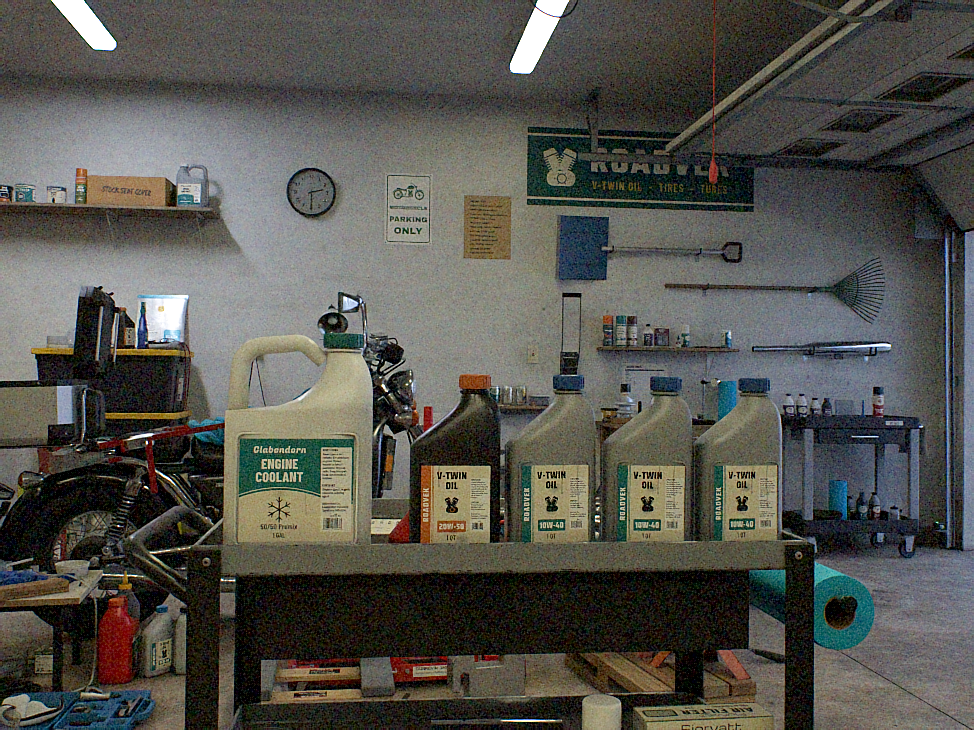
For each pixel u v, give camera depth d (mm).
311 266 6026
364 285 6063
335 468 1177
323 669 3227
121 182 5620
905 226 6489
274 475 1167
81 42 5243
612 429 6072
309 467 1173
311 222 6030
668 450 1235
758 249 6367
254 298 5983
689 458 1243
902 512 6461
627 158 6049
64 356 5312
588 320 6228
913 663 3709
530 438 1221
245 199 5984
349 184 6060
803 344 6395
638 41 5129
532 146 6197
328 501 1175
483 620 1199
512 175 6182
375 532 1433
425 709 1601
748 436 1254
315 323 6024
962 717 3118
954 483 6317
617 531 1228
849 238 6442
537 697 1623
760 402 1268
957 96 4733
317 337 6025
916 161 6063
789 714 1219
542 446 1220
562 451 1225
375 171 6080
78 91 5876
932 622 4345
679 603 1229
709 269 6326
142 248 5908
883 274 6467
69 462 3825
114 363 4171
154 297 5905
